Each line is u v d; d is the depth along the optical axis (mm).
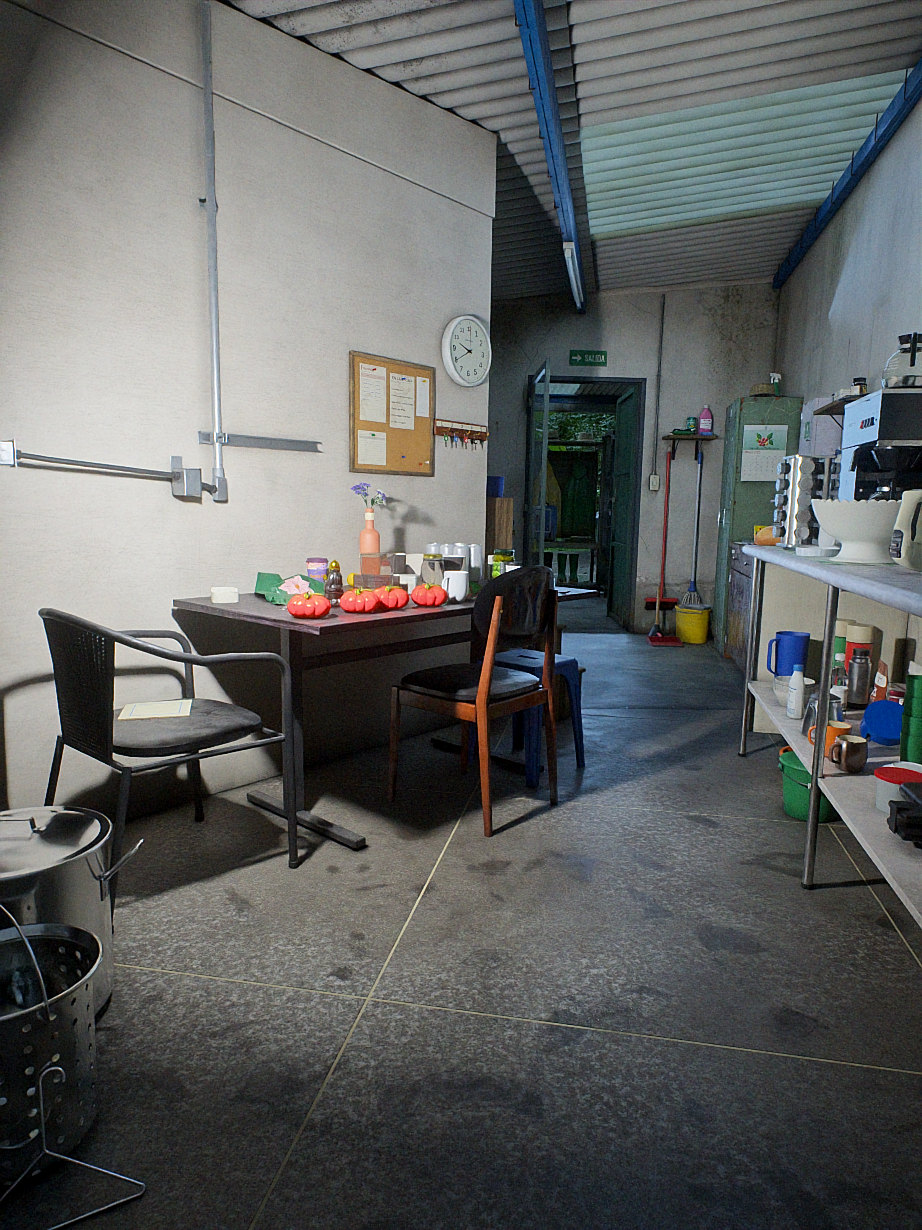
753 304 6266
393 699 2702
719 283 6232
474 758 3262
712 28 2889
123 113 2314
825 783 2096
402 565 3064
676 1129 1333
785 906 2092
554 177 3651
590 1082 1438
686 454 6422
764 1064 1494
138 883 2147
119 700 2503
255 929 1928
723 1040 1559
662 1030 1585
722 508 5765
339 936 1905
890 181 3685
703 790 2944
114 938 1877
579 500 9371
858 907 2095
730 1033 1580
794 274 5735
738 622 5016
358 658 2713
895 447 2633
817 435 4333
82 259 2274
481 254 3527
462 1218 1159
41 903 1440
